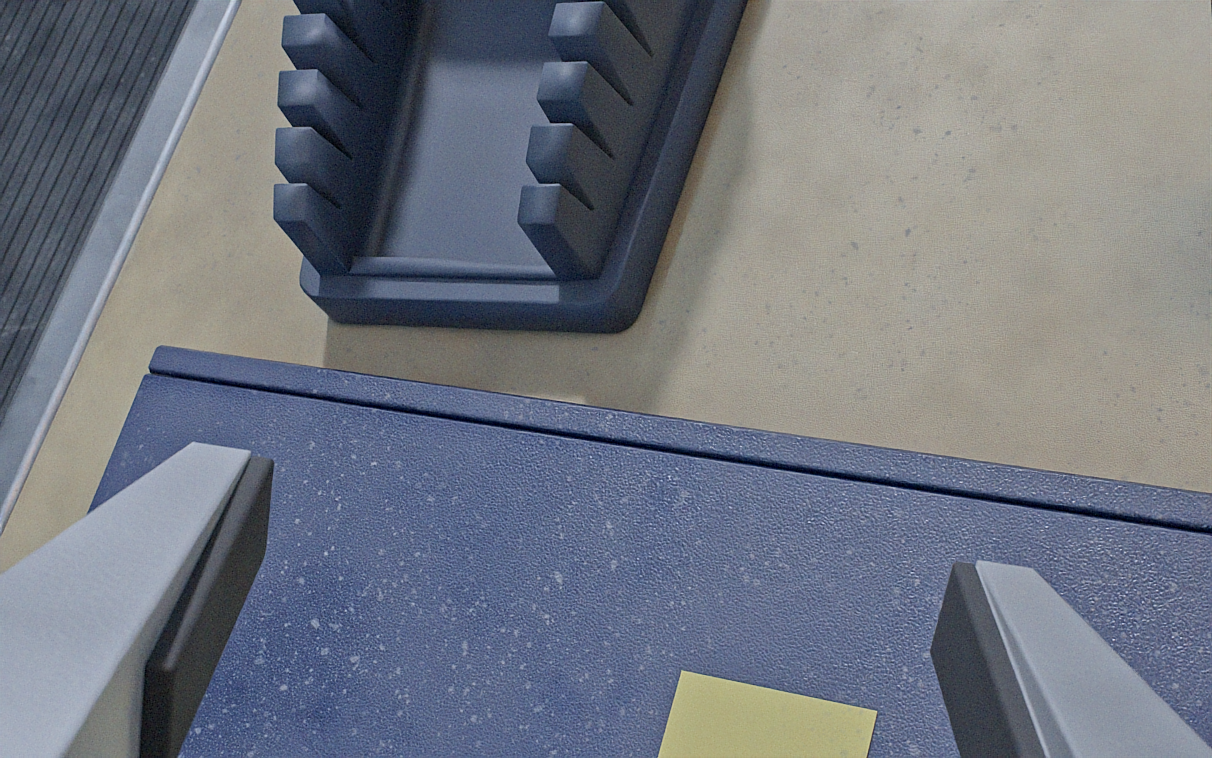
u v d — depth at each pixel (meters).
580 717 0.255
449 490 0.280
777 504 0.259
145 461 0.304
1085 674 0.123
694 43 0.308
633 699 0.253
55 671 0.100
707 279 0.300
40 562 0.113
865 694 0.242
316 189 0.305
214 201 0.348
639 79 0.296
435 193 0.318
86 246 0.355
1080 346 0.271
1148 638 0.232
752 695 0.247
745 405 0.287
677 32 0.306
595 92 0.284
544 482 0.274
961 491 0.250
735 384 0.289
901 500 0.252
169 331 0.337
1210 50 0.286
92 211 1.496
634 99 0.296
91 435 0.332
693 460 0.267
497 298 0.299
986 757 0.123
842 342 0.286
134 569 0.114
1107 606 0.236
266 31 0.364
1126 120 0.285
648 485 0.268
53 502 0.328
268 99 0.355
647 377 0.296
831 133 0.304
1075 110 0.289
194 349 0.312
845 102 0.306
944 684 0.138
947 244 0.287
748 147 0.309
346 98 0.310
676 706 0.250
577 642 0.260
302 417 0.296
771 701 0.246
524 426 0.281
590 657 0.258
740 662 0.250
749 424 0.285
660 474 0.268
